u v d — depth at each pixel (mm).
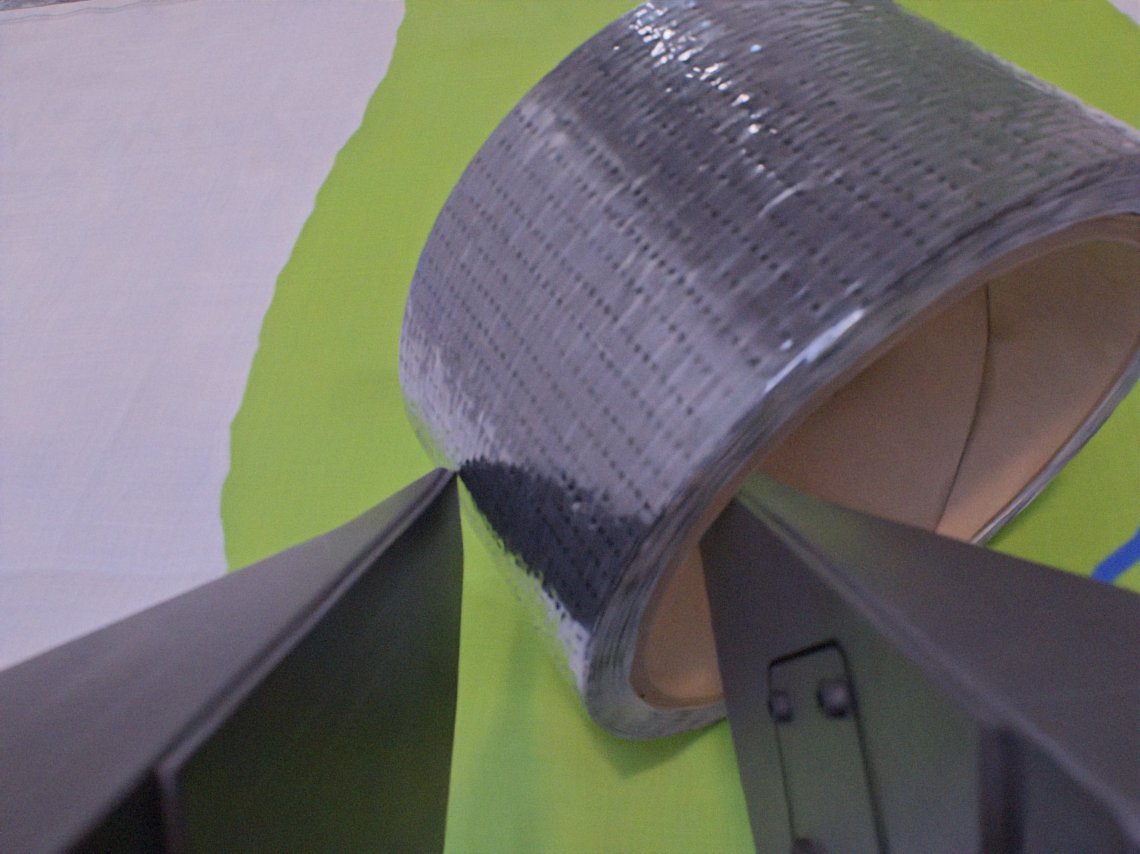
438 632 91
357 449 191
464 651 159
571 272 88
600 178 89
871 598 54
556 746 143
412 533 83
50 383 220
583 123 92
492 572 169
